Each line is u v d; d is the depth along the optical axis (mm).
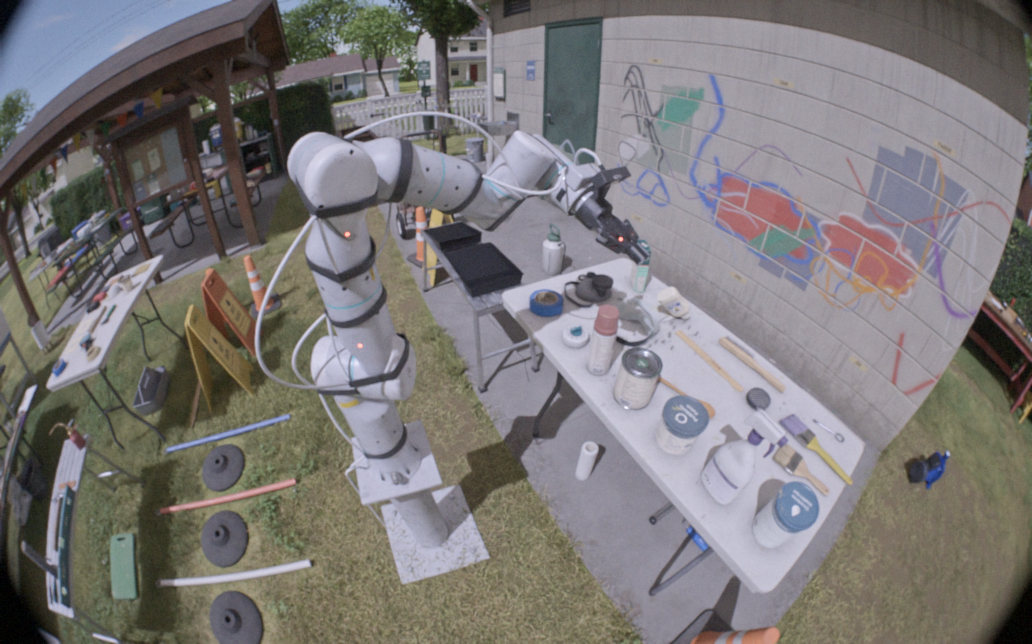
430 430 1687
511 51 3833
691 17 1776
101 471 951
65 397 1220
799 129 1486
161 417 1450
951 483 893
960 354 1766
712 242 2322
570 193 740
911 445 1260
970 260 723
